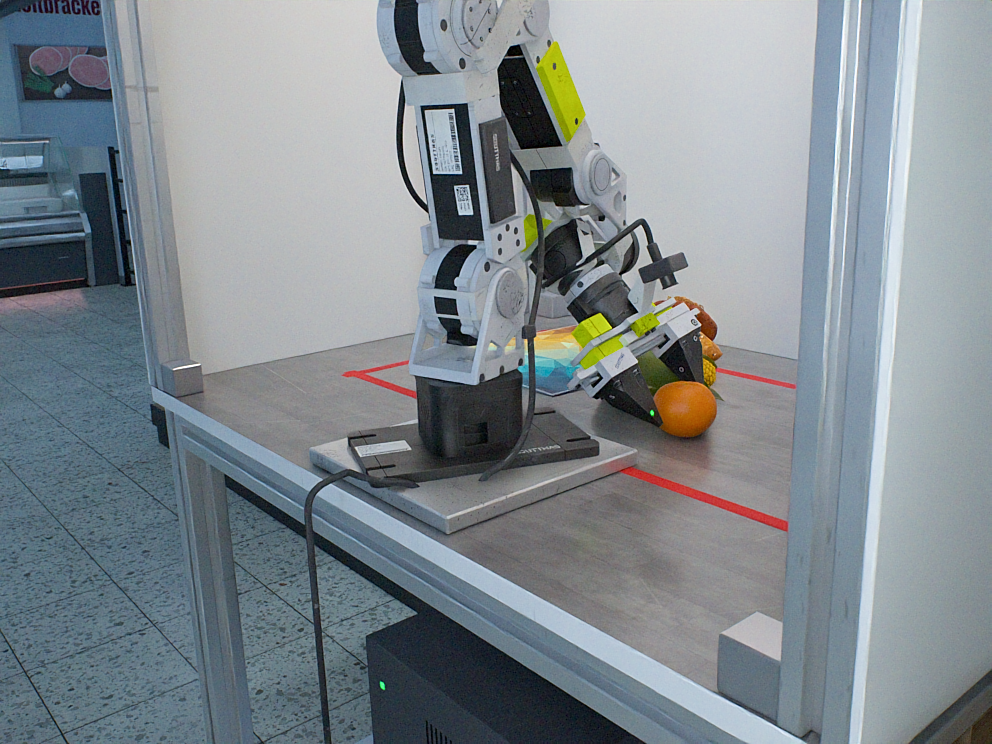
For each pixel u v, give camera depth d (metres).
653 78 1.283
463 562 0.678
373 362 1.240
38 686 2.045
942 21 0.368
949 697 0.520
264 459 0.926
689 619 0.582
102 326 5.881
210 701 1.243
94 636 2.243
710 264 1.266
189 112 1.131
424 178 0.803
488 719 1.049
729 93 1.193
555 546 0.687
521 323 0.830
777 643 0.487
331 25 1.231
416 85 0.756
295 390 1.118
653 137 1.302
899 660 0.451
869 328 0.396
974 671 0.538
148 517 2.932
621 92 1.332
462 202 0.789
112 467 3.382
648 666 0.544
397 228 1.355
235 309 1.215
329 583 2.473
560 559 0.667
